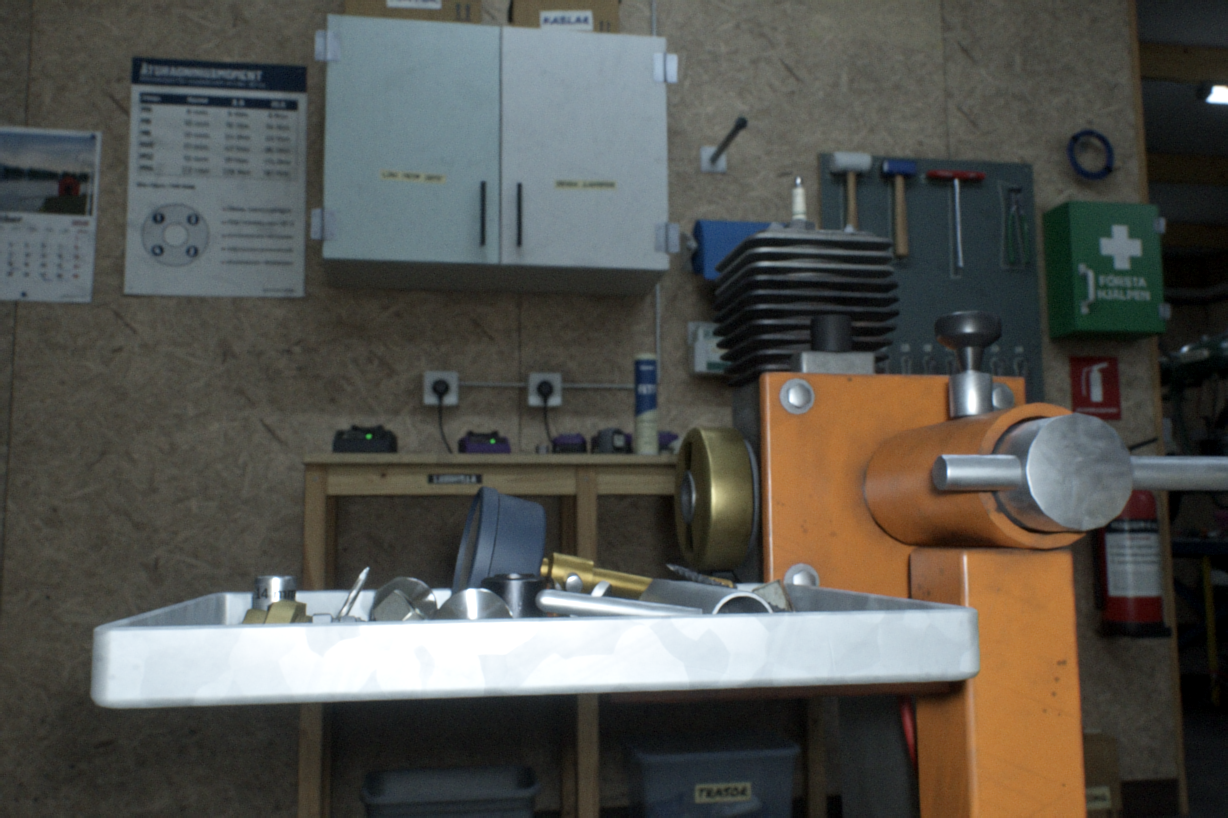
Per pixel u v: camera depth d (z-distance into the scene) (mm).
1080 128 3157
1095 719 2962
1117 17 3220
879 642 395
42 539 2568
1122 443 487
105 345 2640
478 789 2620
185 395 2659
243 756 2590
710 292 2913
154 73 2730
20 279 2622
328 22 2527
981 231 3051
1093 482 482
